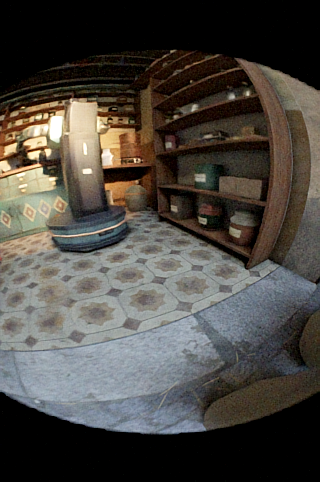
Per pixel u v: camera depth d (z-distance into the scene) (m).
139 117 1.298
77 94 0.721
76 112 0.463
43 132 0.531
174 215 1.225
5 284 0.596
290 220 0.604
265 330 0.374
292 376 0.087
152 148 1.428
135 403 0.141
